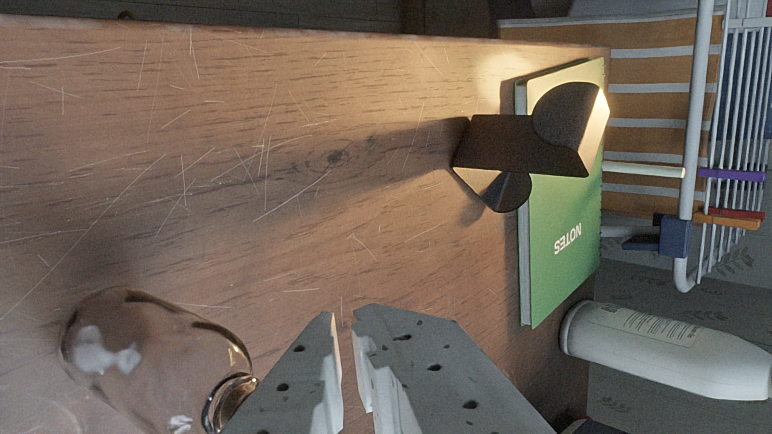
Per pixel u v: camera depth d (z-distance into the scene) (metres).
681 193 0.728
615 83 0.875
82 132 0.216
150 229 0.242
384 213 0.354
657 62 0.833
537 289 0.505
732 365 0.493
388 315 0.105
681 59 0.815
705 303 1.137
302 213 0.304
